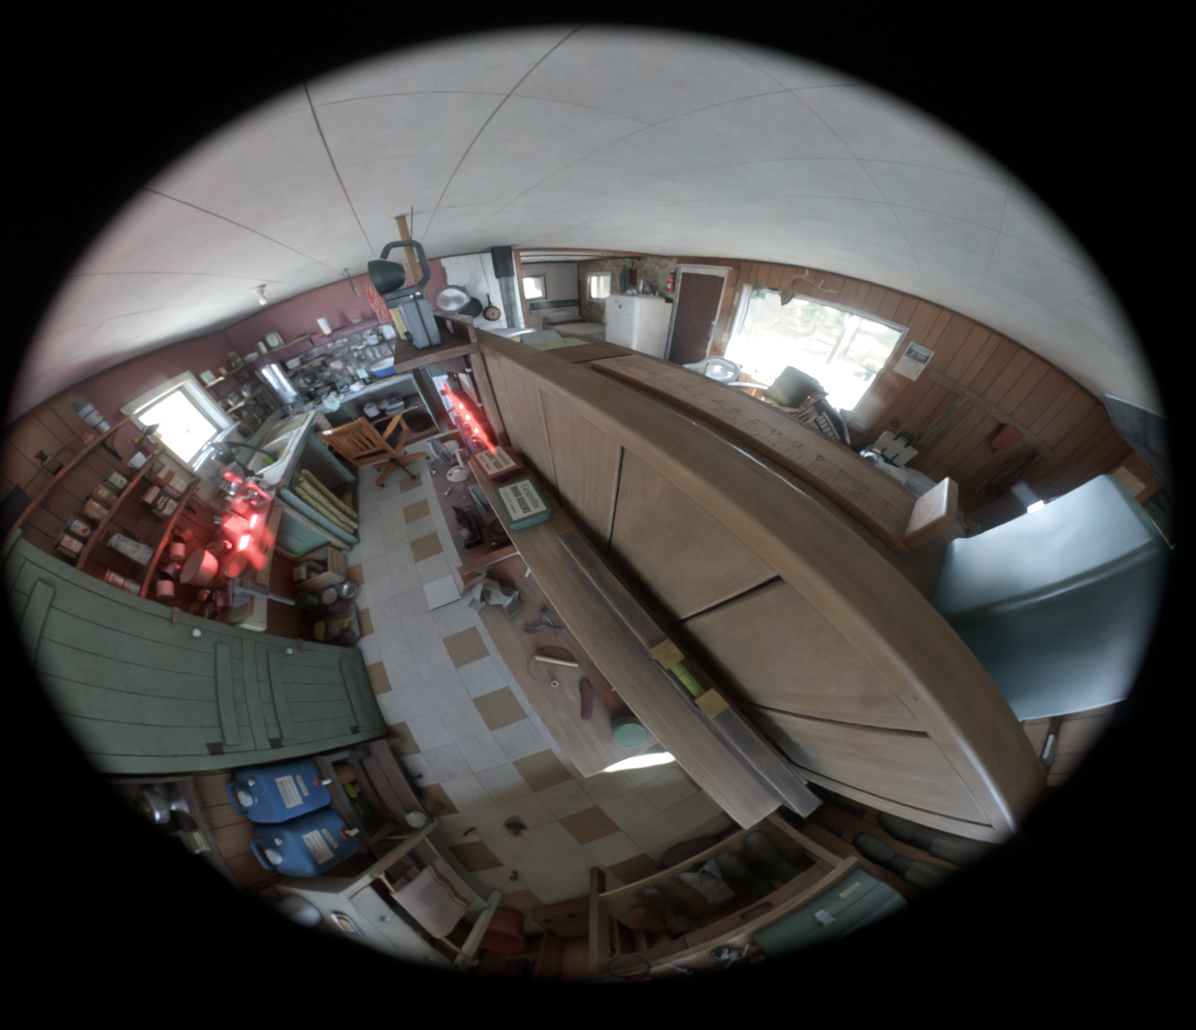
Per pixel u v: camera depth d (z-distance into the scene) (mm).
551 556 354
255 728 341
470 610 1479
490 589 662
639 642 238
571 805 698
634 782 787
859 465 190
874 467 206
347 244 620
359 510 2050
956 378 992
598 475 243
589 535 386
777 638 128
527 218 869
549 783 791
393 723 951
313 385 1964
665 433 153
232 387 1185
